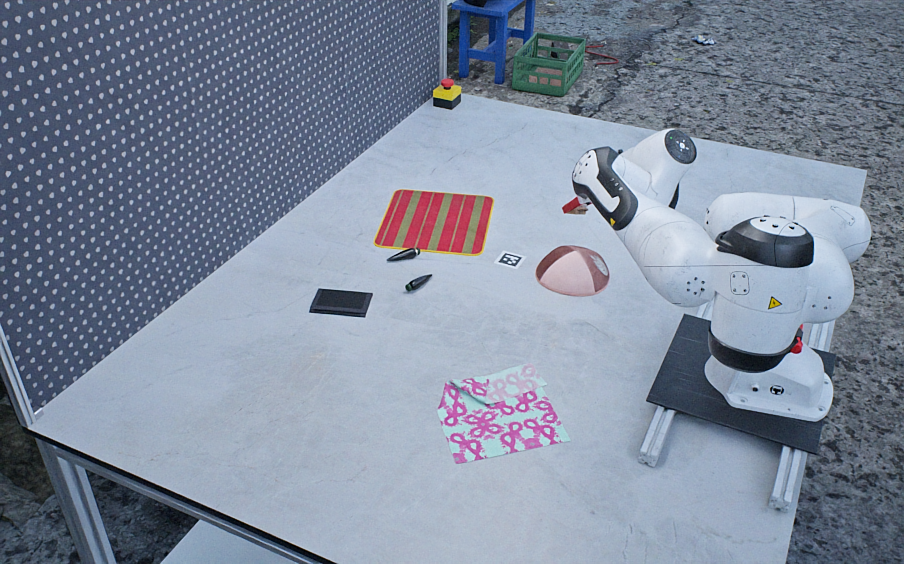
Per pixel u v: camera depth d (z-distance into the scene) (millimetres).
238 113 1936
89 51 1521
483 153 2496
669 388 1626
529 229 2156
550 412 1622
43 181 1505
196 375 1714
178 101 1753
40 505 2464
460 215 2207
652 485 1481
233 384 1691
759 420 1558
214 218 1956
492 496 1461
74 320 1656
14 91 1406
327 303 1890
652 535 1397
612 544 1383
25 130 1444
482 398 1635
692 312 1876
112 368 1733
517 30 5168
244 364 1740
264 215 2131
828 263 1194
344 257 2055
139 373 1720
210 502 1454
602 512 1434
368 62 2395
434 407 1635
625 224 1335
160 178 1764
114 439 1574
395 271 2007
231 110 1911
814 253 1216
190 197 1863
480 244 2095
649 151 1514
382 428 1591
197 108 1809
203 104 1823
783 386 1559
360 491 1471
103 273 1691
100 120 1583
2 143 1412
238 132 1953
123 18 1570
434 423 1601
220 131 1896
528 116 2699
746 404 1577
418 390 1674
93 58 1532
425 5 2614
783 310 1139
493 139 2570
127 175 1679
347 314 1866
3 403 2797
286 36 2023
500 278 1982
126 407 1641
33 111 1449
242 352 1770
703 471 1507
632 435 1576
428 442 1562
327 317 1864
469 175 2388
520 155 2484
